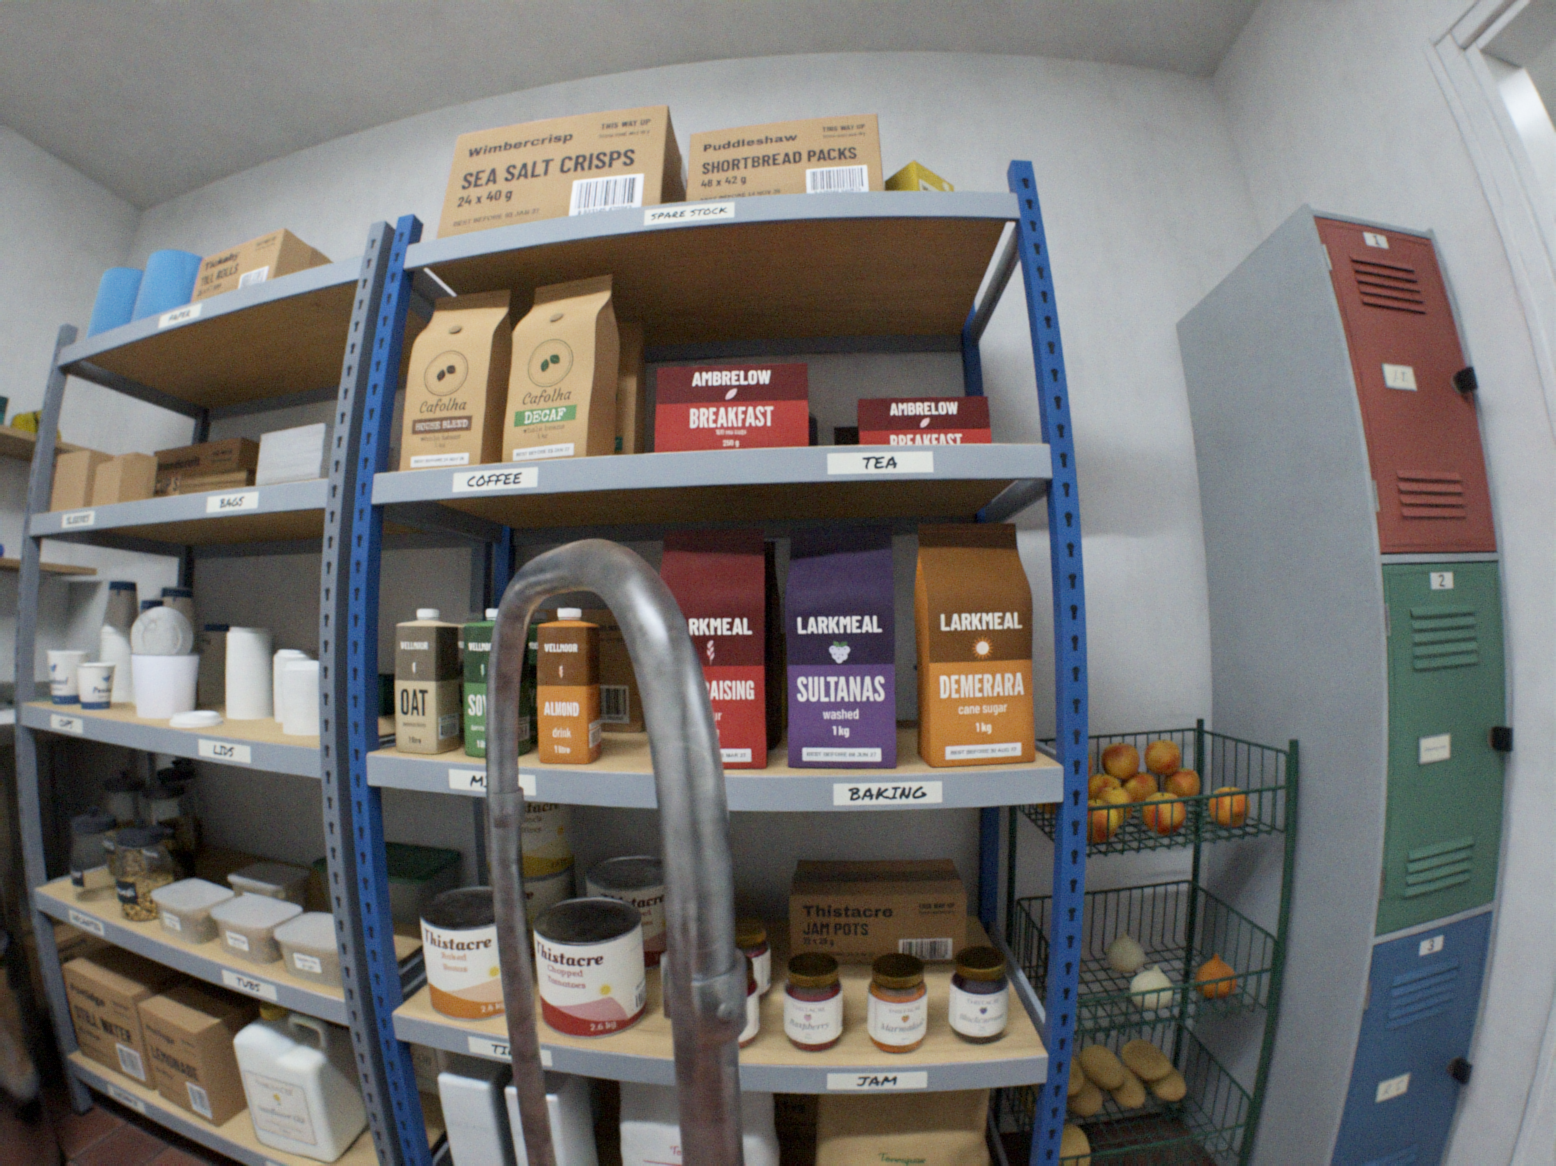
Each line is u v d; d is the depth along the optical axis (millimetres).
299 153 1441
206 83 1108
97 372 998
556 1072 788
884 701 751
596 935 771
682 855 247
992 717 741
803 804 720
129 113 1103
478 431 824
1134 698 1158
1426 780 663
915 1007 707
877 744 744
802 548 828
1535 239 563
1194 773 1042
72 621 1345
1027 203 777
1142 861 1123
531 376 830
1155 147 1274
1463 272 717
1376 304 729
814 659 769
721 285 1024
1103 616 1178
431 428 823
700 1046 232
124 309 936
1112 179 1270
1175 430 1205
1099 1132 1020
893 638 756
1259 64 1097
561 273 953
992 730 738
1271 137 1126
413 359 832
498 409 873
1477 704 666
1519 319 629
